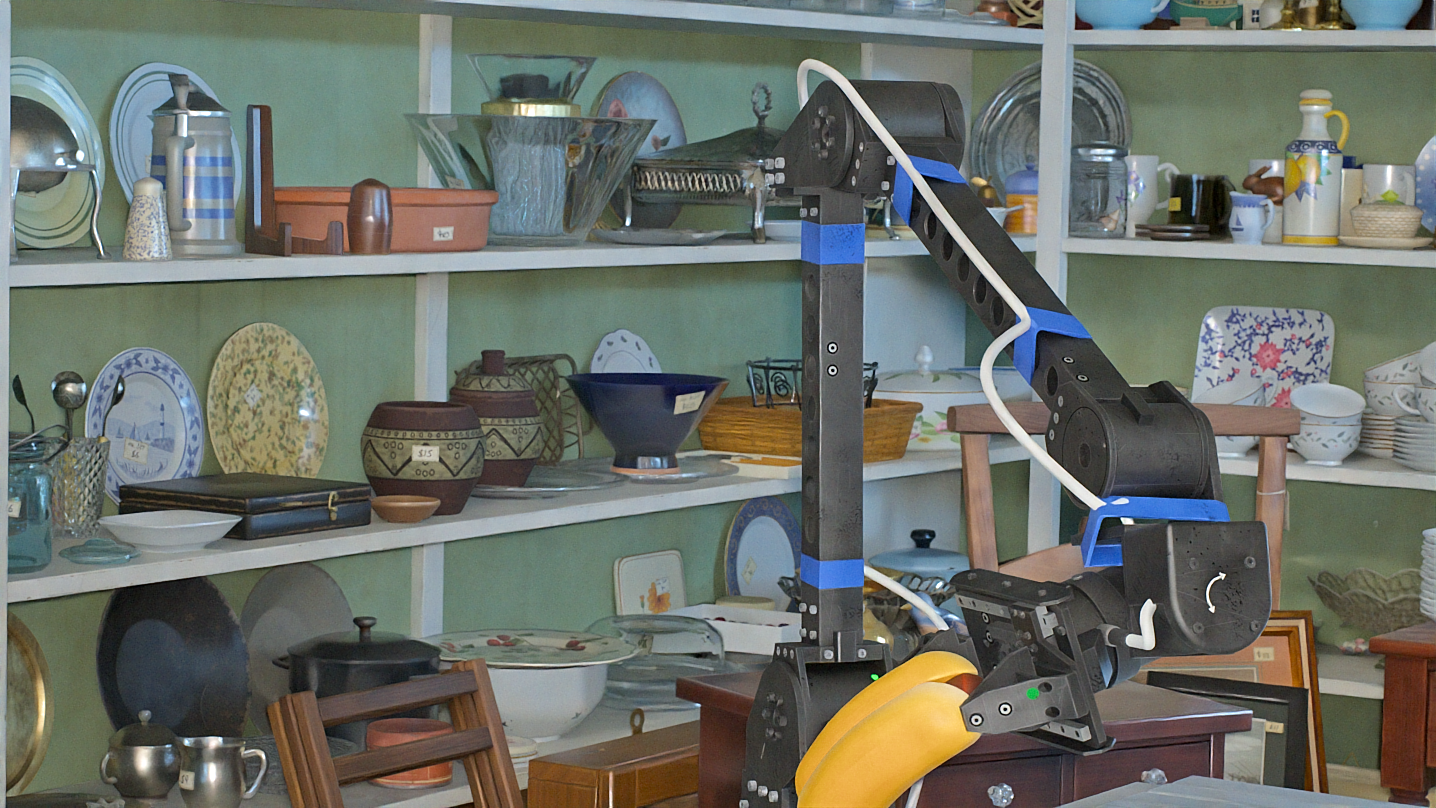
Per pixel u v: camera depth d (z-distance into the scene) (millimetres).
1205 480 1893
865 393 4576
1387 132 4704
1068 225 4903
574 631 4039
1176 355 4896
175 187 3285
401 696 3506
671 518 4494
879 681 1845
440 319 4028
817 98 2221
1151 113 4898
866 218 4595
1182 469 1887
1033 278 2042
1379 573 4744
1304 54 4765
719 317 4560
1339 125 4742
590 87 4284
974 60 5051
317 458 3837
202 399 3719
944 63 4982
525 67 4168
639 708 3787
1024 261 2060
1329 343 4691
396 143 3970
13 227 3150
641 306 4406
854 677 2290
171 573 3265
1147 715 3323
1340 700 4786
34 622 3526
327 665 3679
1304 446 4498
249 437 3758
